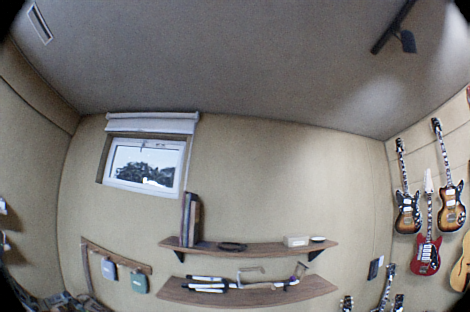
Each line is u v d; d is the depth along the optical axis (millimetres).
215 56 635
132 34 436
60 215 664
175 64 669
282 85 803
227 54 623
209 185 954
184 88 859
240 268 756
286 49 566
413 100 567
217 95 929
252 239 865
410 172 849
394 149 1081
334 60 560
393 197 1037
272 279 775
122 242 744
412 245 598
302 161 1070
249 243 839
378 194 1044
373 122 979
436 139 520
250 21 448
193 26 466
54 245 494
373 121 965
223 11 405
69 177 806
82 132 961
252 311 673
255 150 1062
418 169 747
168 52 587
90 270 579
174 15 399
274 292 618
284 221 918
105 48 454
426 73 317
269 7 377
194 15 414
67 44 292
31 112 343
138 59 593
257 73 735
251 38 531
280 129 1140
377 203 1012
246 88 856
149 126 1028
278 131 1132
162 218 849
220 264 791
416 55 278
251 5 376
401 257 670
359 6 250
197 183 950
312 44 509
